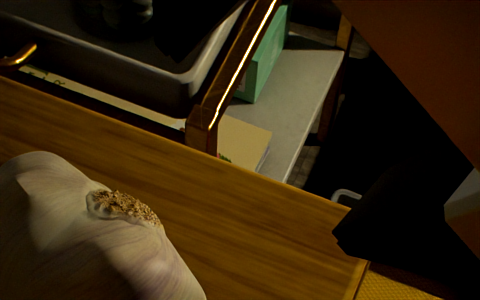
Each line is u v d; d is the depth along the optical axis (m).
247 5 0.622
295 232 0.313
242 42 0.594
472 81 0.099
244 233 0.311
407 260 0.147
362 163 1.225
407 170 0.153
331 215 0.316
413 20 0.098
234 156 0.963
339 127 1.248
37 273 0.249
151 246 0.253
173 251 0.261
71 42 0.573
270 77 1.046
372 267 1.117
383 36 0.103
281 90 1.039
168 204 0.315
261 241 0.310
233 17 0.598
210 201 0.316
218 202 0.316
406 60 0.103
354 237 0.153
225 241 0.310
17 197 0.252
